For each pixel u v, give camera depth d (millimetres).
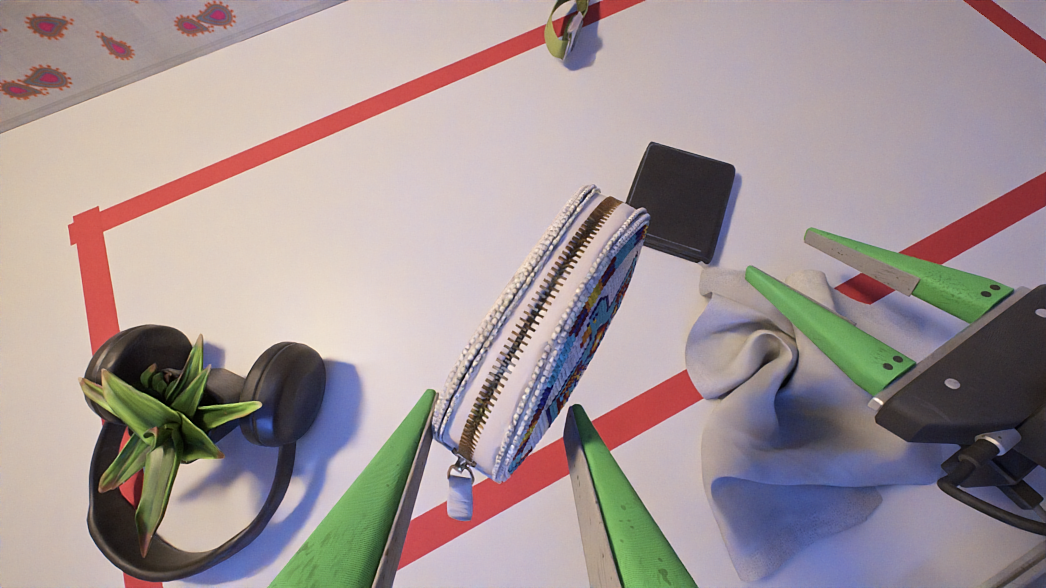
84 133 472
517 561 314
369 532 79
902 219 395
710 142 433
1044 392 197
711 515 319
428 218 416
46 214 437
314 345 377
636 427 342
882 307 367
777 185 413
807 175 415
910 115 434
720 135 435
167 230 424
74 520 336
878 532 310
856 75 454
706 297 377
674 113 447
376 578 71
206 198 435
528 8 509
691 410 345
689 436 338
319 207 426
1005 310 229
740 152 427
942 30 471
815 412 325
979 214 393
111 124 474
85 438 357
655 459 334
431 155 442
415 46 496
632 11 501
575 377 123
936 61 456
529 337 102
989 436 198
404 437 108
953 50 461
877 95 444
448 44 495
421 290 391
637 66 471
